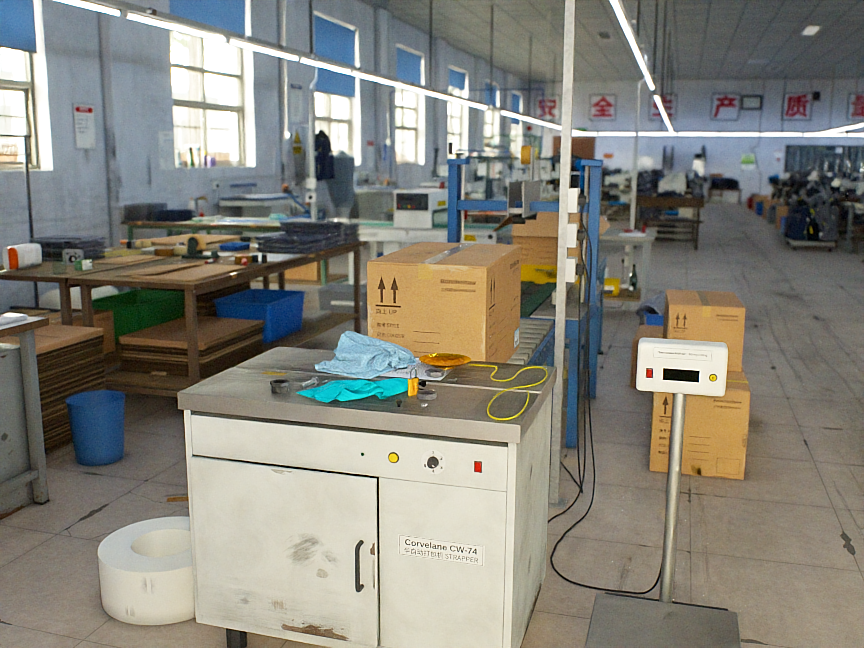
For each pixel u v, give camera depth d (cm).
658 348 232.9
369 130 1522.5
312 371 241.1
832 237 1281.5
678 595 266.9
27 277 442.5
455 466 200.8
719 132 2678.9
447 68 1987.5
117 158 829.8
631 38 610.8
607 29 1742.8
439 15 1589.6
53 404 392.8
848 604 260.5
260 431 214.6
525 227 501.2
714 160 2813.1
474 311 268.3
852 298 852.5
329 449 209.7
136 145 857.6
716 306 387.2
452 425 198.0
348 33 1415.6
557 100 2924.7
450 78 2036.6
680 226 1600.1
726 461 364.9
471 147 2254.2
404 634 213.1
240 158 1124.6
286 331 560.1
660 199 1303.2
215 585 225.4
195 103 1004.8
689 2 1432.0
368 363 240.1
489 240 732.0
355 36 1445.9
